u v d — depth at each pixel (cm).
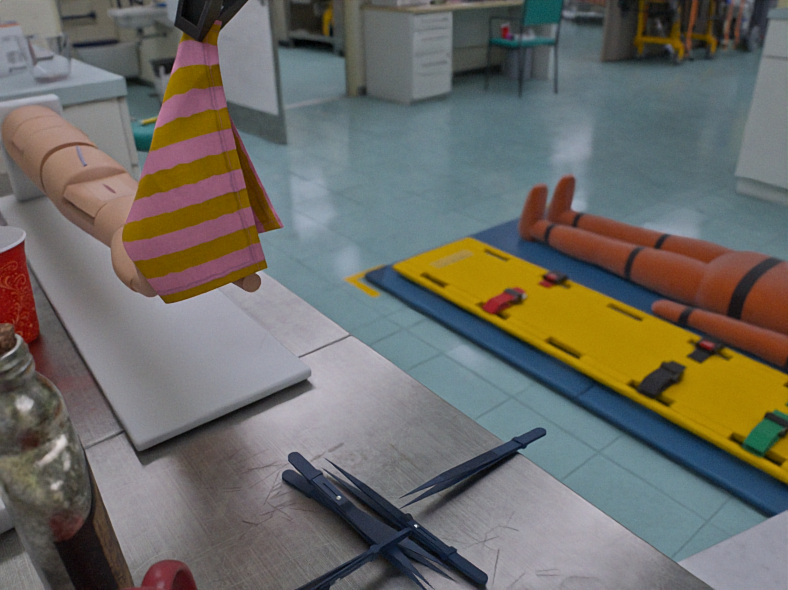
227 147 43.8
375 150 402.7
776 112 288.5
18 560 39.8
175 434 49.7
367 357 59.7
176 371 56.1
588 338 190.0
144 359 57.9
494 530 41.4
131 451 48.9
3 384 26.7
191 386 54.1
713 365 175.9
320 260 260.2
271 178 357.4
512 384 183.2
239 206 45.6
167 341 60.5
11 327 27.3
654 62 703.4
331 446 49.0
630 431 161.3
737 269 199.6
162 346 59.8
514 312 204.7
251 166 46.6
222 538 41.3
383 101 536.0
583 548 39.9
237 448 49.0
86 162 67.6
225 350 58.9
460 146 406.4
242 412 52.9
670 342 186.8
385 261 257.9
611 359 180.0
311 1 806.4
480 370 189.8
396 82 523.9
